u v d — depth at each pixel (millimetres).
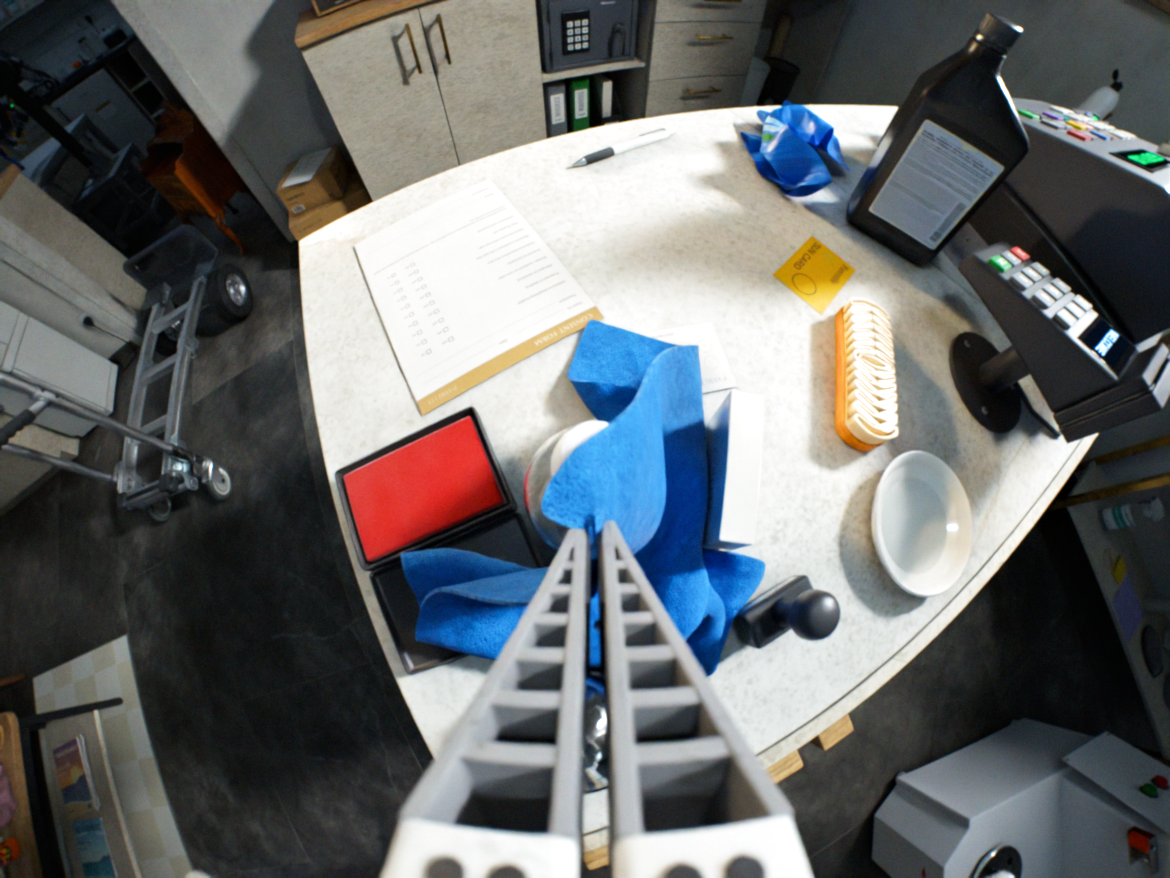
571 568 97
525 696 56
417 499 256
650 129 396
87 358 1185
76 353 1122
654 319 310
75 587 1041
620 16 989
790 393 290
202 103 820
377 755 936
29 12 970
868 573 248
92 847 605
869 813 826
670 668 65
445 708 227
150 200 1901
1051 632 948
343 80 827
